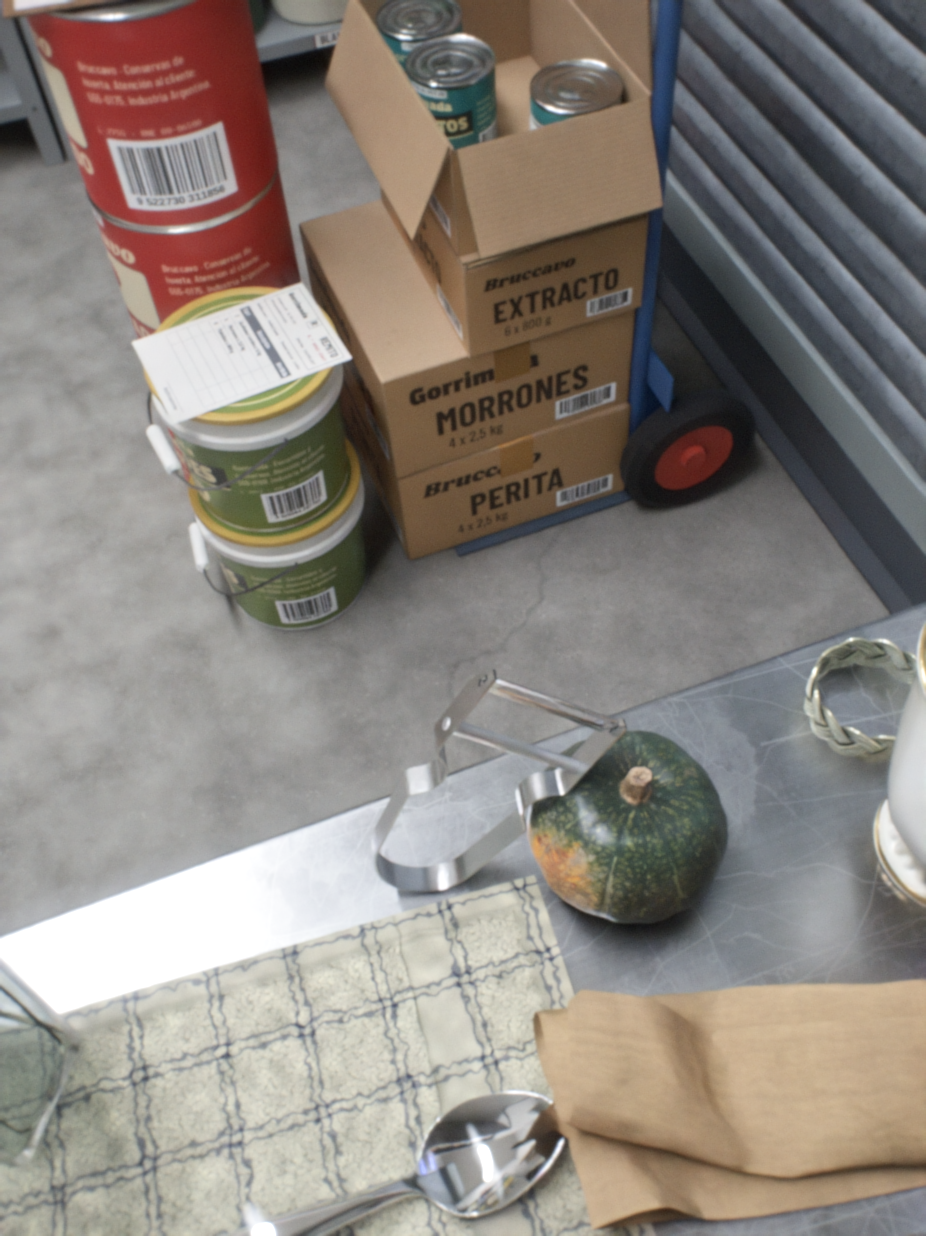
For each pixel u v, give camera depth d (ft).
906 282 4.649
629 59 4.194
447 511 5.394
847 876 1.509
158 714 5.164
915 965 1.441
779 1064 1.344
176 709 5.175
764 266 5.612
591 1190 1.241
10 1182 1.329
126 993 1.446
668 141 4.280
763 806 1.569
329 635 5.369
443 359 4.712
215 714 5.152
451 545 5.595
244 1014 1.425
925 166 4.313
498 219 4.136
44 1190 1.323
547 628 5.343
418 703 5.143
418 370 4.688
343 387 5.776
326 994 1.435
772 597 5.392
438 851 1.551
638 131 4.164
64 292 6.829
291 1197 1.308
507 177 4.093
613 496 5.741
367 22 4.486
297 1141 1.340
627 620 5.351
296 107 7.821
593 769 1.430
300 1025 1.415
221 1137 1.346
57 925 1.514
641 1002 1.332
